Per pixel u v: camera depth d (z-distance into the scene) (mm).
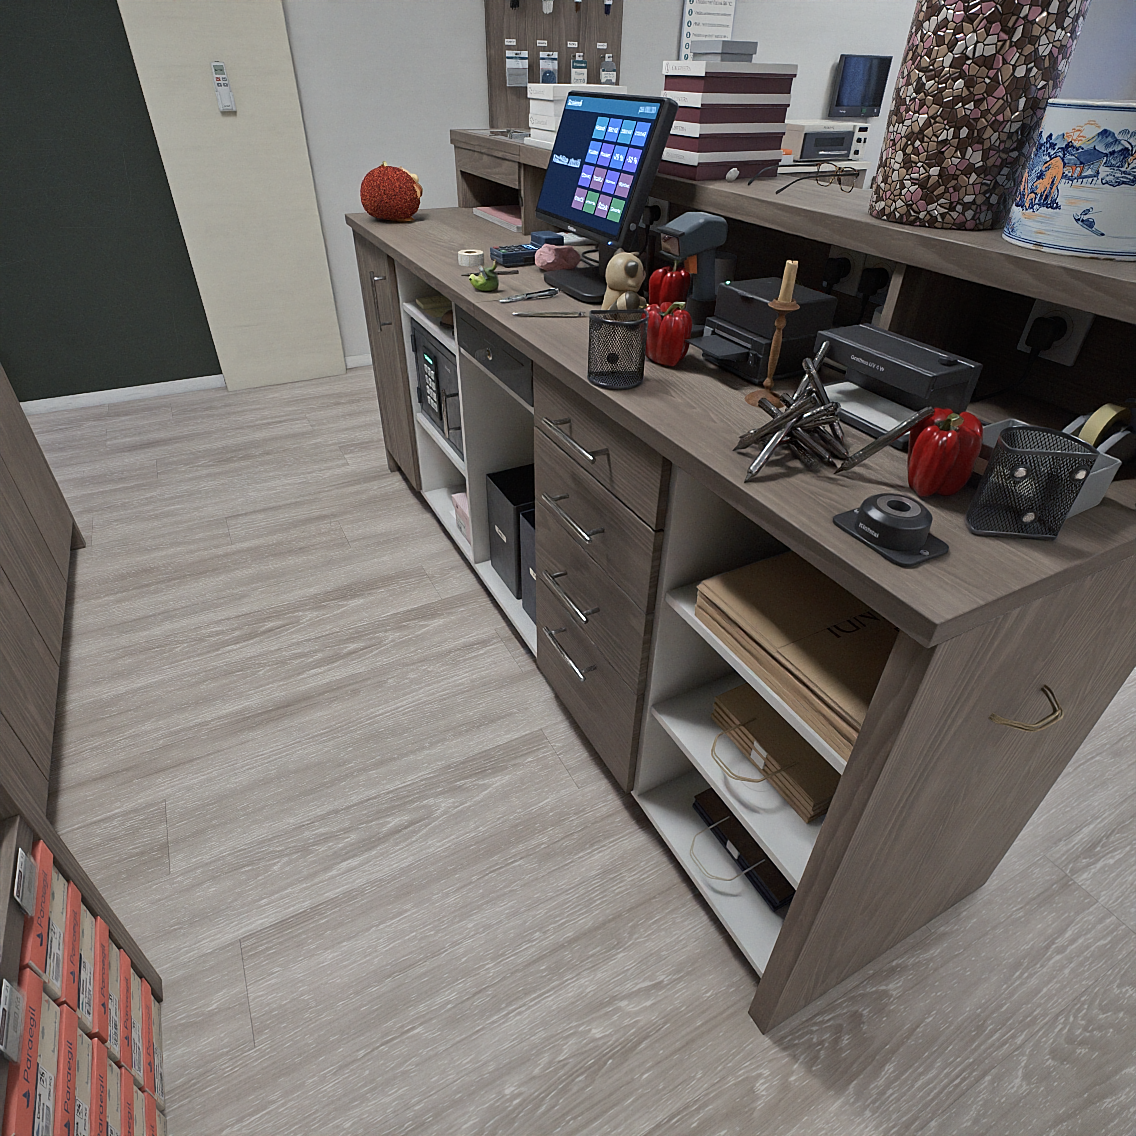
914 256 919
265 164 2882
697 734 1187
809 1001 1163
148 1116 957
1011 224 862
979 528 716
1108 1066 1111
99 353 3032
